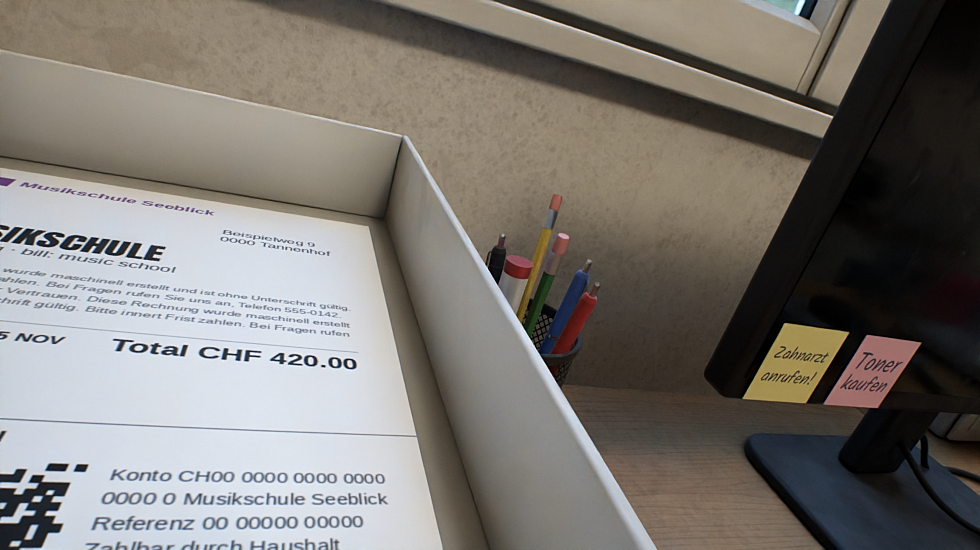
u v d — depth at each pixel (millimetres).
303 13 451
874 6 676
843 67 705
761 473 465
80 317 202
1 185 272
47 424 157
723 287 706
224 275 257
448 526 169
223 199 339
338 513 159
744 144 616
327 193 365
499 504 163
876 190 272
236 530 145
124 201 294
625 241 635
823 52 704
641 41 656
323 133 347
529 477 148
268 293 254
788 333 302
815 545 405
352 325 250
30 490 138
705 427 510
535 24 475
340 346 233
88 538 132
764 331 299
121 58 433
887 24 251
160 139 324
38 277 216
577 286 377
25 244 233
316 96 483
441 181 547
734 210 654
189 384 188
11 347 179
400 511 166
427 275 265
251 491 157
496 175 559
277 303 248
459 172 548
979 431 627
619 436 460
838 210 272
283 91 474
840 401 344
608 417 481
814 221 276
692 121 587
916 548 414
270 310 242
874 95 253
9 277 210
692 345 739
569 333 353
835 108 760
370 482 173
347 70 480
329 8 454
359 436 189
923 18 237
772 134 619
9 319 190
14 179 281
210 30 440
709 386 785
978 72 255
